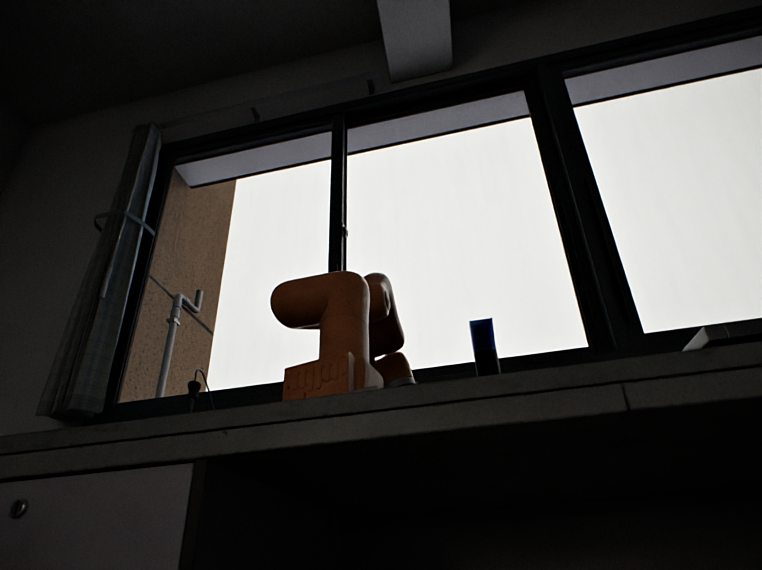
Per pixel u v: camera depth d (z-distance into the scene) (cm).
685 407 39.7
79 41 204.8
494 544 112.3
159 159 206.2
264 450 45.5
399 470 68.9
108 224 177.3
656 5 182.0
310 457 59.5
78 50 208.1
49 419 156.5
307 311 66.5
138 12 195.8
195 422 48.2
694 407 39.8
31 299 183.9
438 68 189.7
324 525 80.7
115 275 165.9
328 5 197.0
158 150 201.3
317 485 75.9
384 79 197.2
